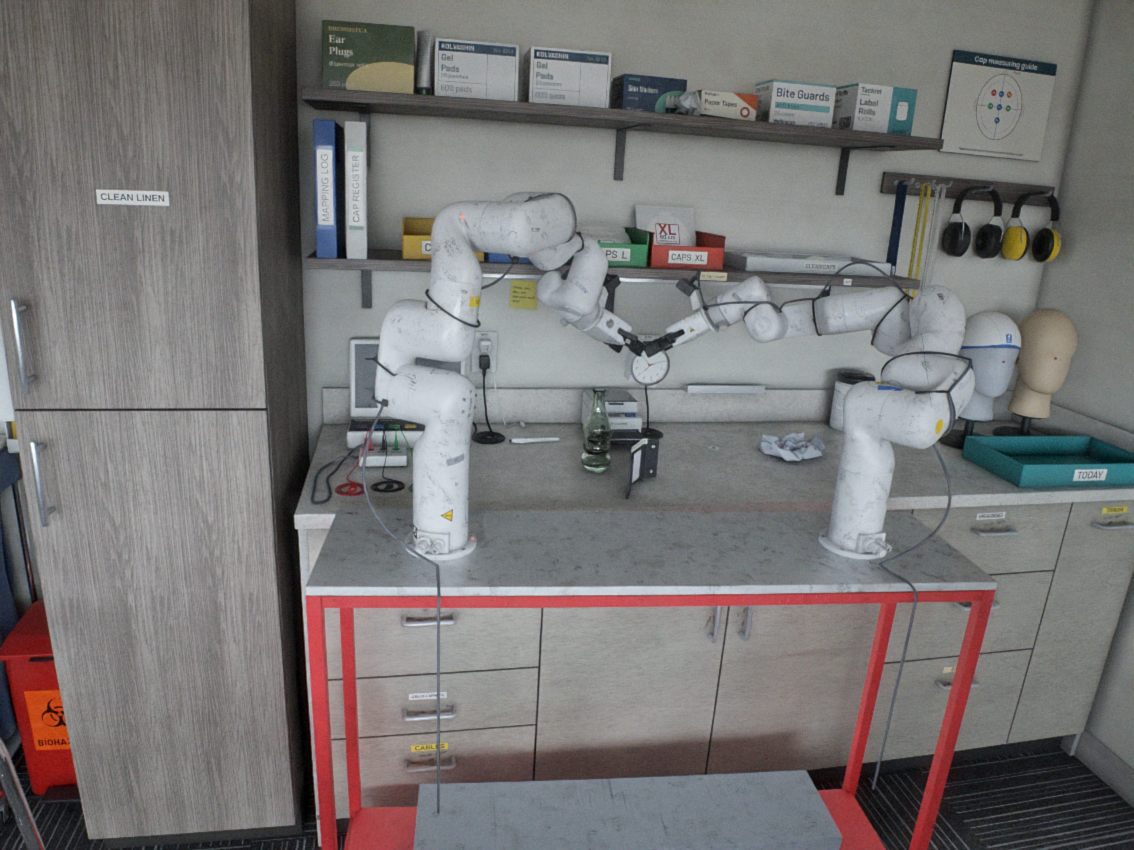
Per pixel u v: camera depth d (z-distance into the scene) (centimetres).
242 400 146.8
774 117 192.6
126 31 125.3
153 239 135.5
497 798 160.8
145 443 145.5
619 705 186.0
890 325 161.6
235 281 140.3
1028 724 216.8
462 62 173.9
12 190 128.7
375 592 121.8
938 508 187.6
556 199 130.8
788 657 191.8
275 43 154.1
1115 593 208.6
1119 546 203.7
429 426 126.3
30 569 199.3
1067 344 214.0
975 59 216.2
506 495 169.4
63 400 140.3
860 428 136.9
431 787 162.7
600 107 182.5
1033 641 207.4
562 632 176.8
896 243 223.8
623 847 150.2
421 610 168.3
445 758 180.8
